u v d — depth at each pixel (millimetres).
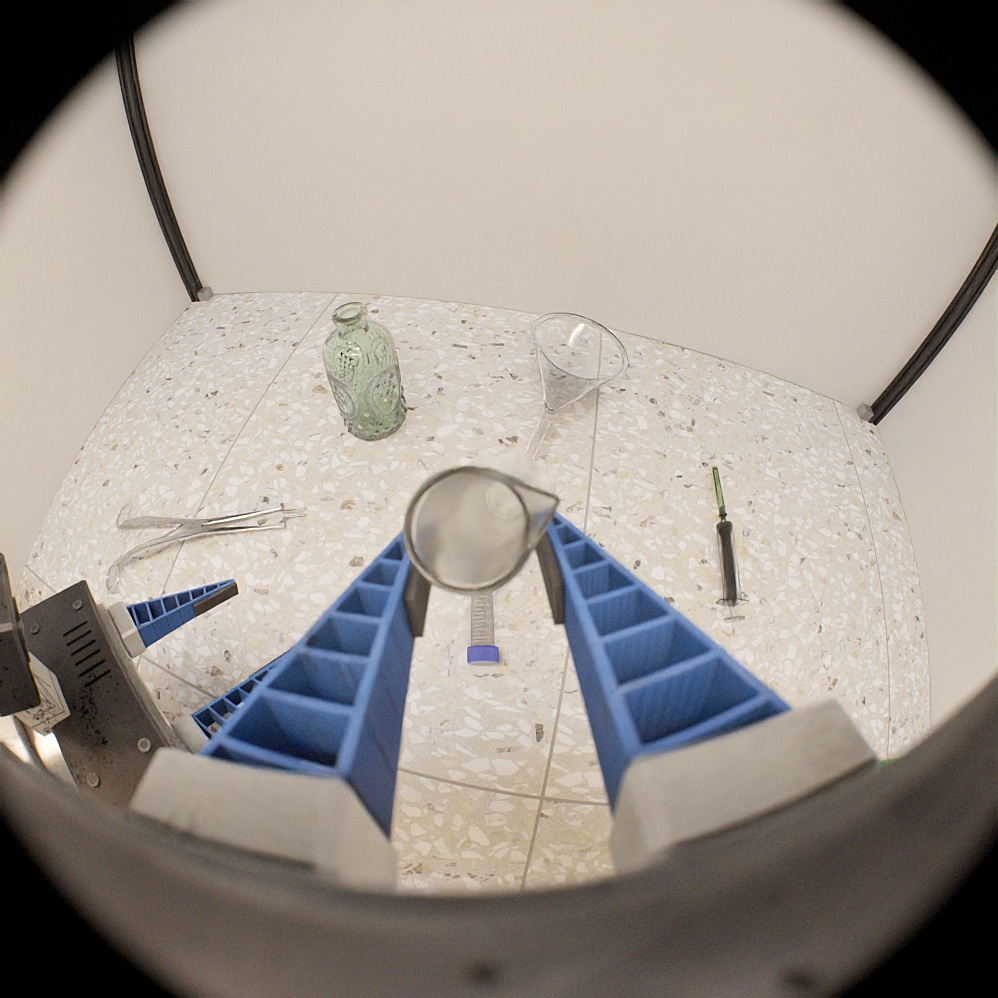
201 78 204
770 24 128
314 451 369
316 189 363
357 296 495
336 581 311
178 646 267
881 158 189
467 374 427
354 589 71
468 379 424
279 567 312
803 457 409
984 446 247
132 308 383
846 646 300
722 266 372
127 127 213
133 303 382
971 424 268
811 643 302
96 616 131
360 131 301
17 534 254
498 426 395
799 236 308
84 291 288
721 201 309
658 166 298
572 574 70
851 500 385
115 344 374
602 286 435
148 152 267
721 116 233
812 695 278
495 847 222
